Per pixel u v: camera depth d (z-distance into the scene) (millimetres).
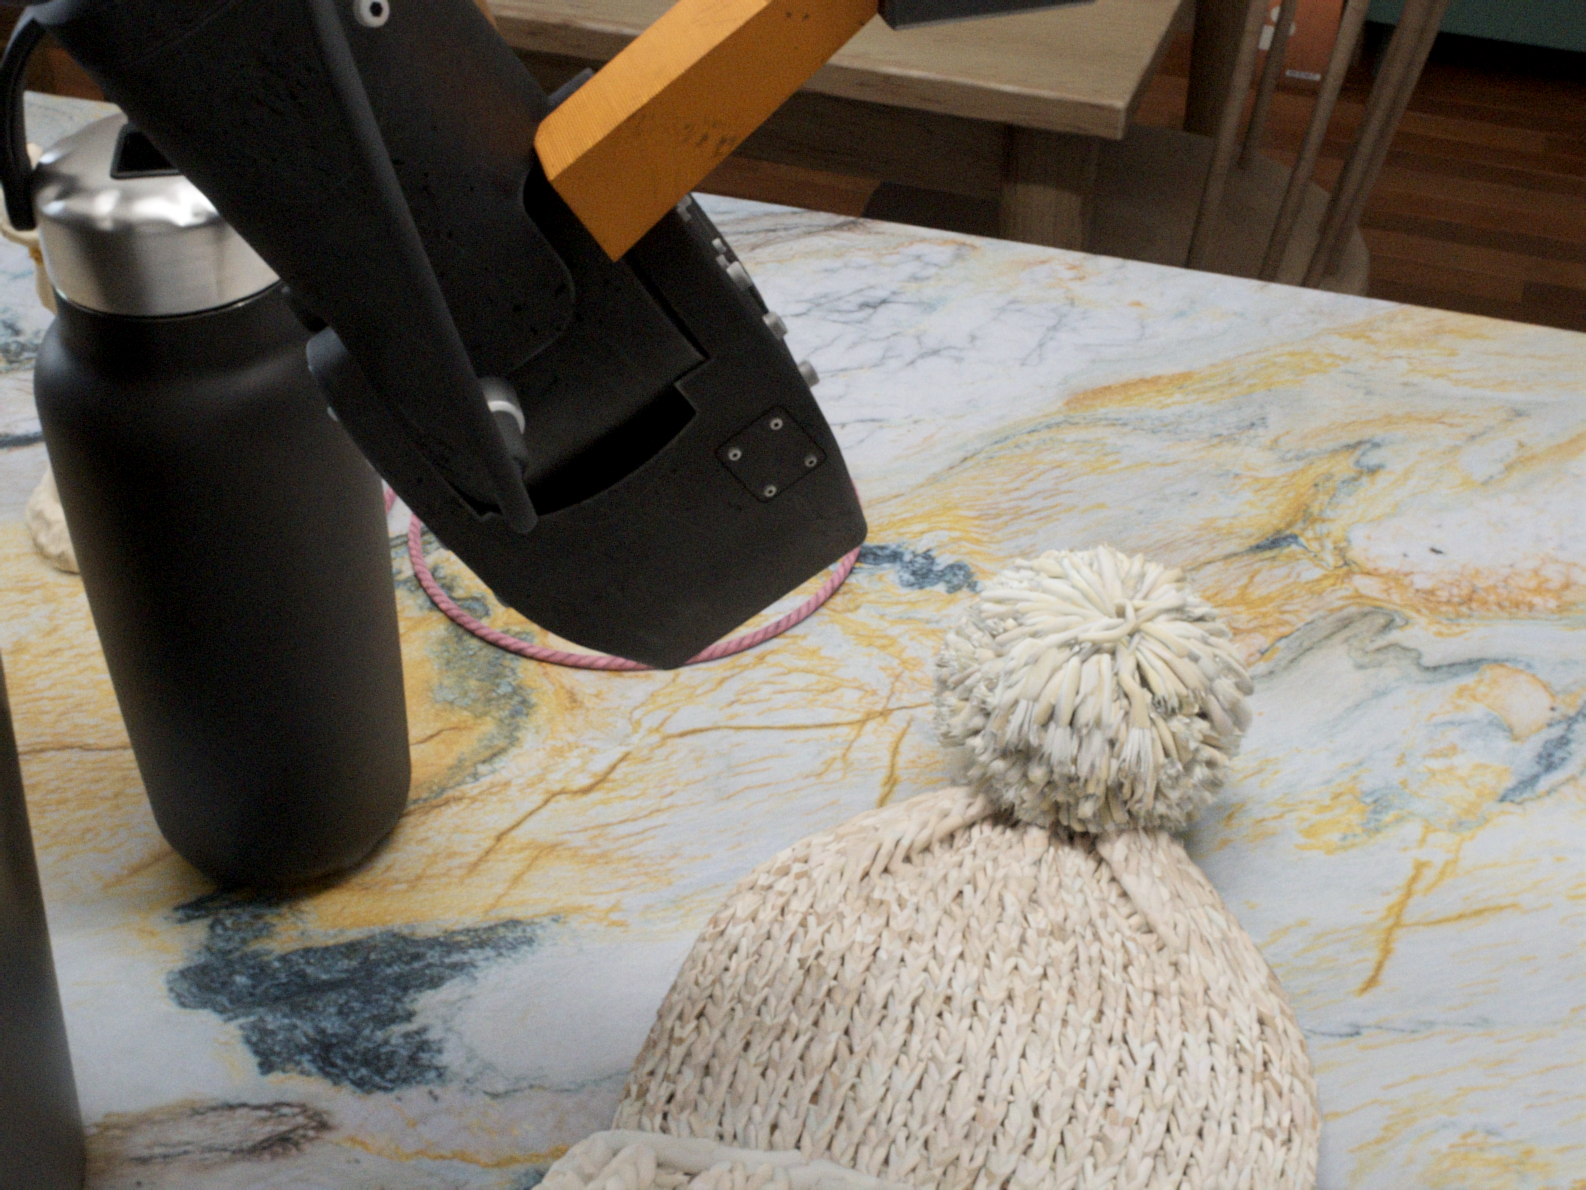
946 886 629
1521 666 755
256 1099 607
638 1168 543
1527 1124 599
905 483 842
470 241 410
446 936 656
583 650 762
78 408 556
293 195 397
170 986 640
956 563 802
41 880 674
